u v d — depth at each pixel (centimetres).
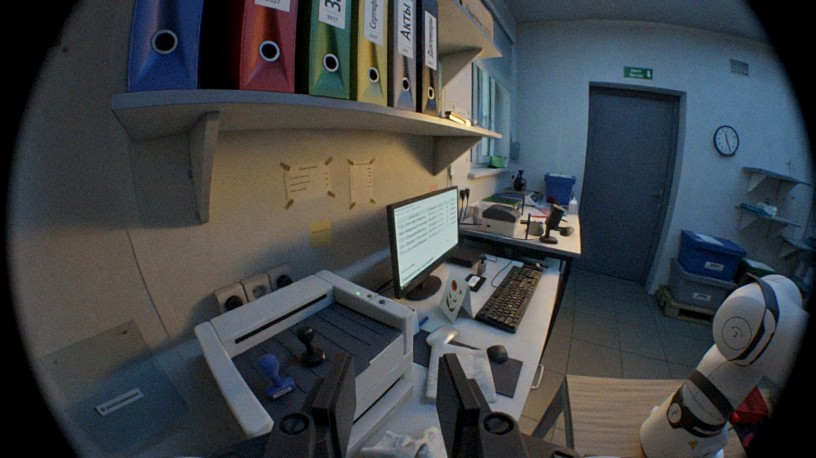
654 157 178.0
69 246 19.8
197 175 33.8
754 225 108.1
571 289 217.3
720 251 116.1
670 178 171.0
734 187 118.3
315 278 59.3
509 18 185.9
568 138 212.1
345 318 50.5
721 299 119.3
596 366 124.3
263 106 26.8
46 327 14.5
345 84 34.1
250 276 54.0
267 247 57.0
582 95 191.2
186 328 40.8
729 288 112.1
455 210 100.4
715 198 133.7
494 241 126.1
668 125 160.2
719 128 114.9
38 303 13.7
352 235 81.3
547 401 107.9
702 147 132.7
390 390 45.3
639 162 189.0
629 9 121.1
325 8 27.1
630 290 202.6
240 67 21.5
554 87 204.6
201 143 27.5
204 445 41.4
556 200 193.9
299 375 34.3
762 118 82.2
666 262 176.3
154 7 11.4
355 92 37.1
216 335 36.2
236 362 35.5
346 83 34.2
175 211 37.4
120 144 25.7
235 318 41.5
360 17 32.8
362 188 81.0
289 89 27.3
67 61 12.6
